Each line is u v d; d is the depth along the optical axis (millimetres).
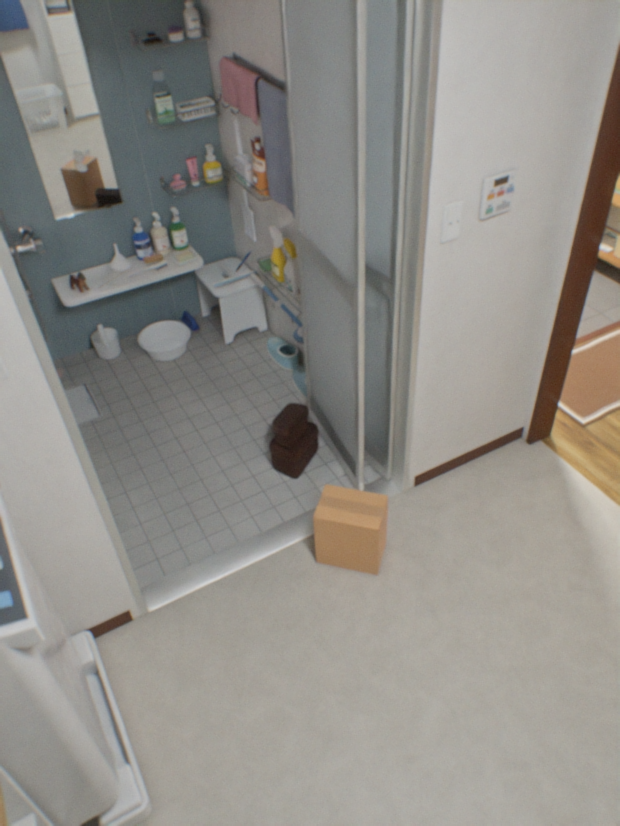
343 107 1884
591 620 2345
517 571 2503
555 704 2140
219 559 2600
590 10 1869
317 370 2857
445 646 2300
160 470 2969
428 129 1832
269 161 2720
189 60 3062
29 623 1296
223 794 1997
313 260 2459
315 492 2830
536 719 2109
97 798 1777
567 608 2383
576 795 1949
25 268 3245
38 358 1669
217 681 2250
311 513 2742
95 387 3415
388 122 1929
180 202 3425
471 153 1954
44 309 3408
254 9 2551
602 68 2008
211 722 2152
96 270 3362
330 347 2606
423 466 2778
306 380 3026
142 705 2204
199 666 2292
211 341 3657
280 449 2818
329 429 2927
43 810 1682
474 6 1692
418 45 1735
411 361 2352
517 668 2232
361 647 2312
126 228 3369
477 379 2607
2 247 1477
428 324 2288
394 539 2634
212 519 2752
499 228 2186
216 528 2718
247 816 1951
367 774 2017
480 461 2914
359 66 1716
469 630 2339
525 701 2152
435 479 2851
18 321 1593
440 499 2770
